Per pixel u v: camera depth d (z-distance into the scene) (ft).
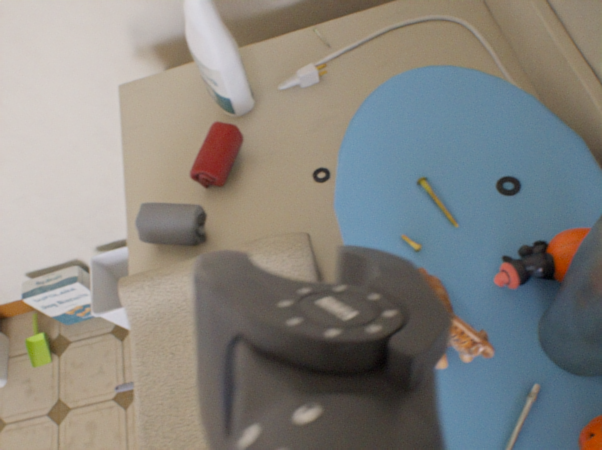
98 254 4.949
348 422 0.405
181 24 3.045
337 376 0.484
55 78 3.224
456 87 2.080
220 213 2.391
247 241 2.298
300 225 2.277
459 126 1.998
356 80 2.561
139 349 2.001
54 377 5.557
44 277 5.130
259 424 0.447
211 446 0.700
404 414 0.436
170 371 1.944
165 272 2.052
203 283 0.621
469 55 2.483
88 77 3.261
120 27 2.992
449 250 1.792
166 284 2.037
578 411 1.503
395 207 1.905
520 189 1.829
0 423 5.457
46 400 5.461
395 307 0.540
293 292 0.574
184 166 2.554
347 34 2.705
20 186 4.057
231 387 0.636
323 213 2.279
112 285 5.204
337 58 2.648
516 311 1.659
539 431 1.502
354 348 0.475
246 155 2.503
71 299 5.278
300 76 2.539
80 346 5.652
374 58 2.597
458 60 2.484
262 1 3.005
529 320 1.639
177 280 2.031
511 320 1.650
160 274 2.050
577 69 1.976
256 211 2.355
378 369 0.496
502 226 1.791
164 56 3.222
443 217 1.849
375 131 2.067
